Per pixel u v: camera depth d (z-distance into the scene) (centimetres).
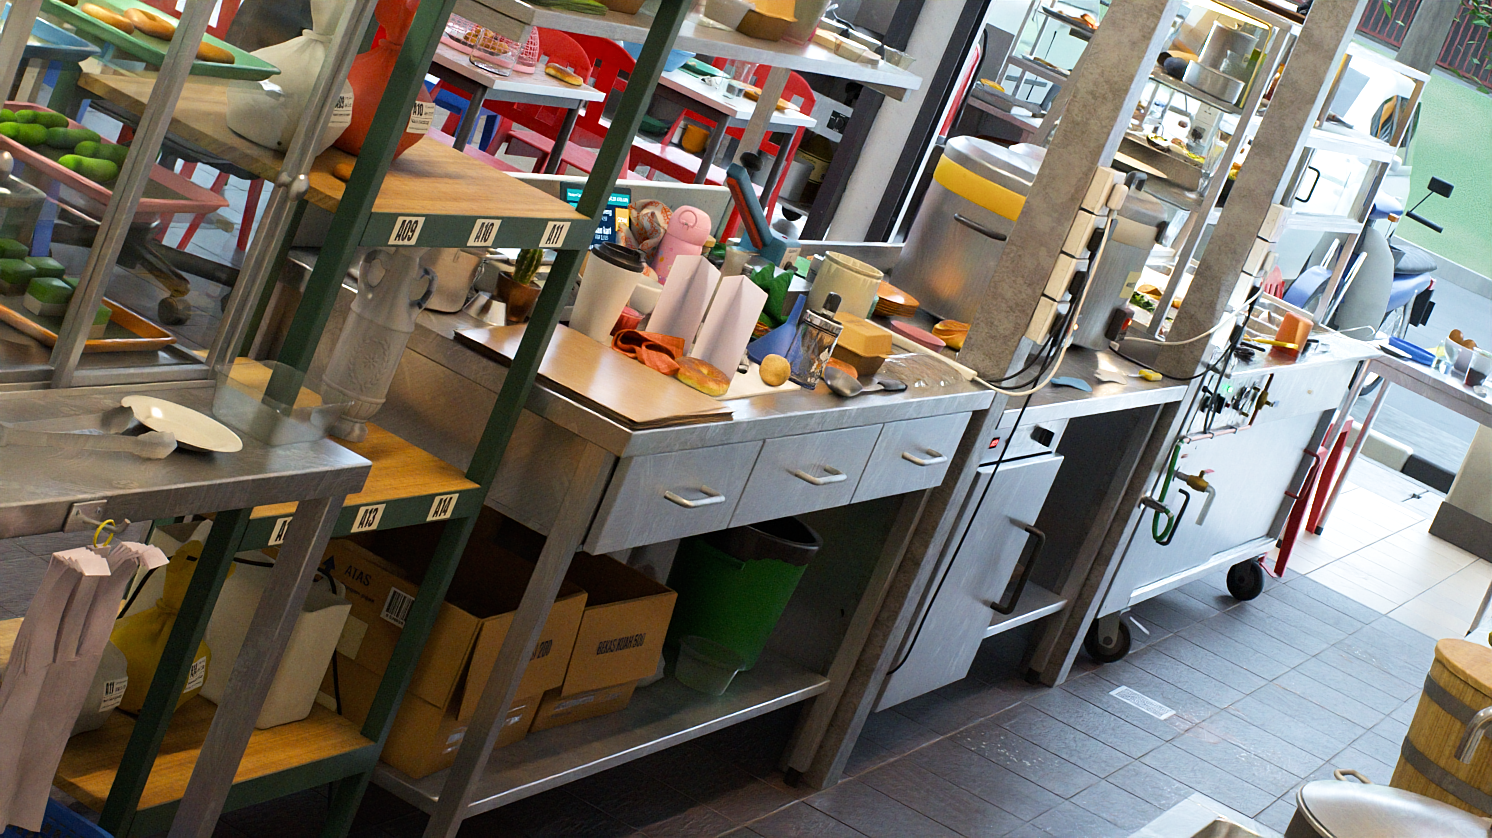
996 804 658.5
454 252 464.3
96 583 317.3
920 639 637.9
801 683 599.8
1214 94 773.1
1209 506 787.8
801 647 637.2
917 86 607.4
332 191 380.5
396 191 397.8
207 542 384.0
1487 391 1093.3
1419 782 461.8
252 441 359.5
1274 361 829.0
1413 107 957.7
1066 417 662.7
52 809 385.5
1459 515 1256.2
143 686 418.1
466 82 828.8
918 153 1097.8
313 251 472.8
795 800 607.5
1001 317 604.7
